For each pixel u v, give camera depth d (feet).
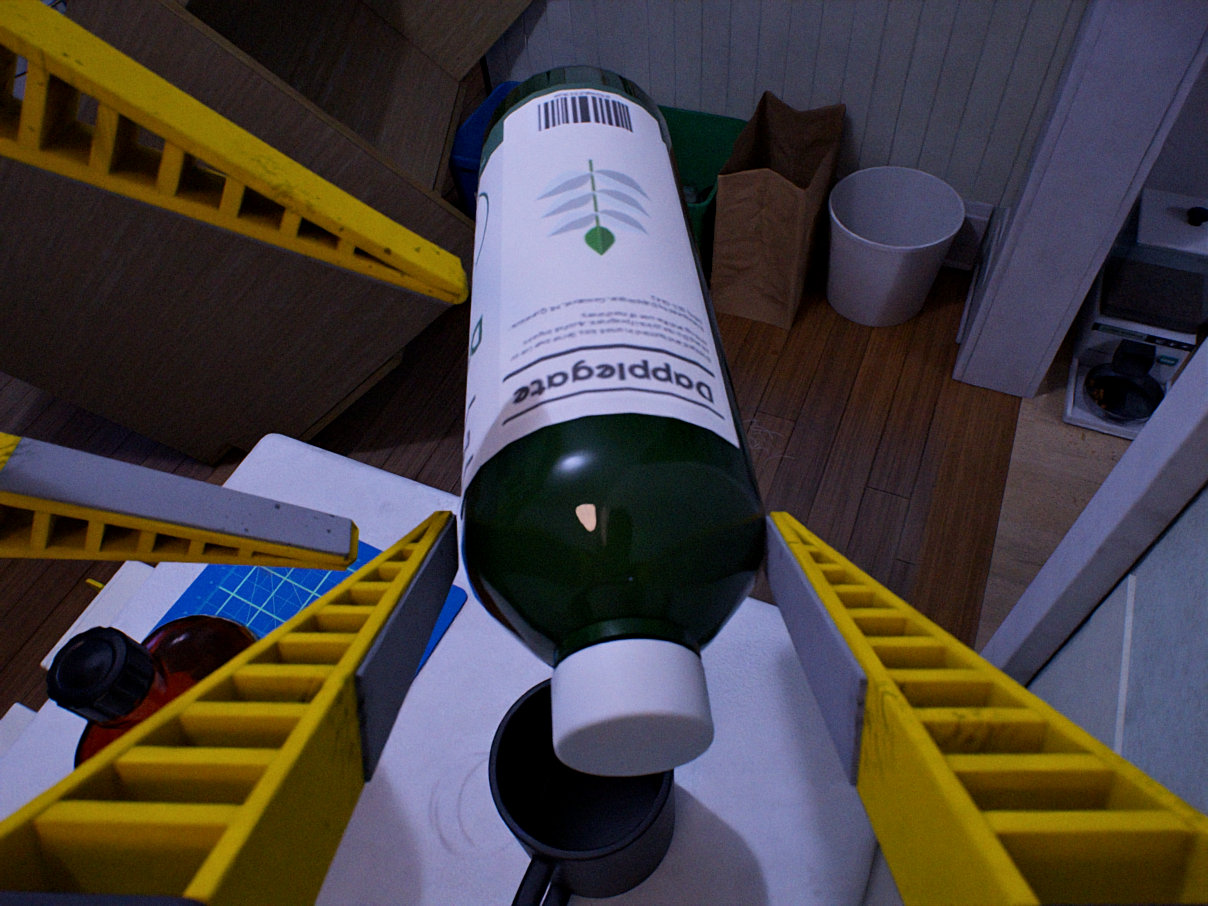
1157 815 0.284
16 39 0.411
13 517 0.613
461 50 6.245
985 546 4.840
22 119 0.433
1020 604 1.646
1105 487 1.315
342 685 0.372
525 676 1.683
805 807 1.493
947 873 0.290
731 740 1.575
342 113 5.280
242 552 0.637
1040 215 4.446
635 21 5.876
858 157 5.976
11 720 1.760
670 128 6.309
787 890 1.415
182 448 5.471
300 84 5.107
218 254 4.127
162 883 0.287
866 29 5.270
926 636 0.427
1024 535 4.870
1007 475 5.125
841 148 5.976
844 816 1.478
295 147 3.626
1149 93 3.775
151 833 0.282
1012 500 5.018
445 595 0.585
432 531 0.580
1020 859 0.280
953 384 5.591
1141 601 1.200
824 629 0.450
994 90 5.231
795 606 0.521
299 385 4.921
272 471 2.050
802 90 5.761
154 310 4.453
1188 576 1.065
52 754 1.657
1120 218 4.296
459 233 3.983
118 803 0.290
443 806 1.542
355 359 4.724
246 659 0.394
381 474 2.024
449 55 6.279
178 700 0.357
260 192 0.481
